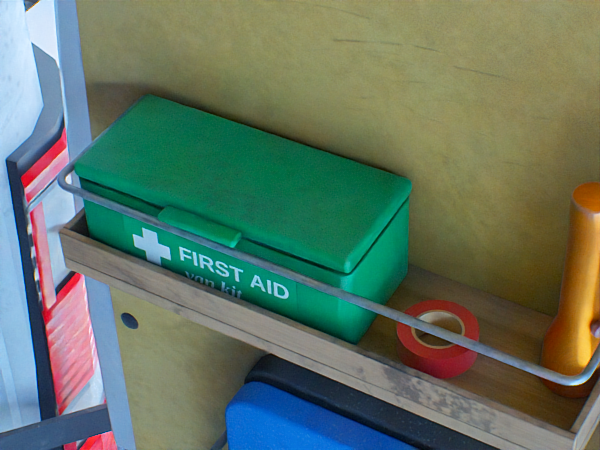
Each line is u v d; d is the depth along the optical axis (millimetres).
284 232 905
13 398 1490
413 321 865
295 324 932
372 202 923
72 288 1420
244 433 1132
